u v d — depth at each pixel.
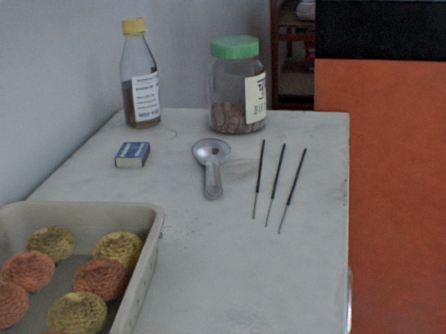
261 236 0.527
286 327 0.412
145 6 0.996
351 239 1.169
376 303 1.226
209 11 1.467
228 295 0.450
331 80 1.034
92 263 0.432
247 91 0.729
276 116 0.816
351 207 1.137
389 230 1.142
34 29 0.638
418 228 1.127
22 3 0.609
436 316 1.209
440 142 1.041
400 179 1.089
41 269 0.438
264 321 0.419
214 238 0.528
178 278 0.473
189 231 0.541
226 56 0.717
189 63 1.302
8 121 0.597
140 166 0.678
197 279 0.471
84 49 0.769
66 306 0.385
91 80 0.797
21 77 0.618
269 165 0.667
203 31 1.415
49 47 0.675
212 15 1.502
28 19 0.624
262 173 0.648
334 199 0.585
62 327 0.377
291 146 0.715
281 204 0.581
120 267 0.433
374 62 1.003
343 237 0.518
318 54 1.018
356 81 1.025
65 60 0.717
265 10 2.487
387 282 1.197
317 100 1.056
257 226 0.544
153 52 1.052
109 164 0.691
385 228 1.142
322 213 0.560
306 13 2.668
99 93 0.826
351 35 0.991
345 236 0.520
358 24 0.980
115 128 0.803
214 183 0.604
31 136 0.646
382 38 0.982
